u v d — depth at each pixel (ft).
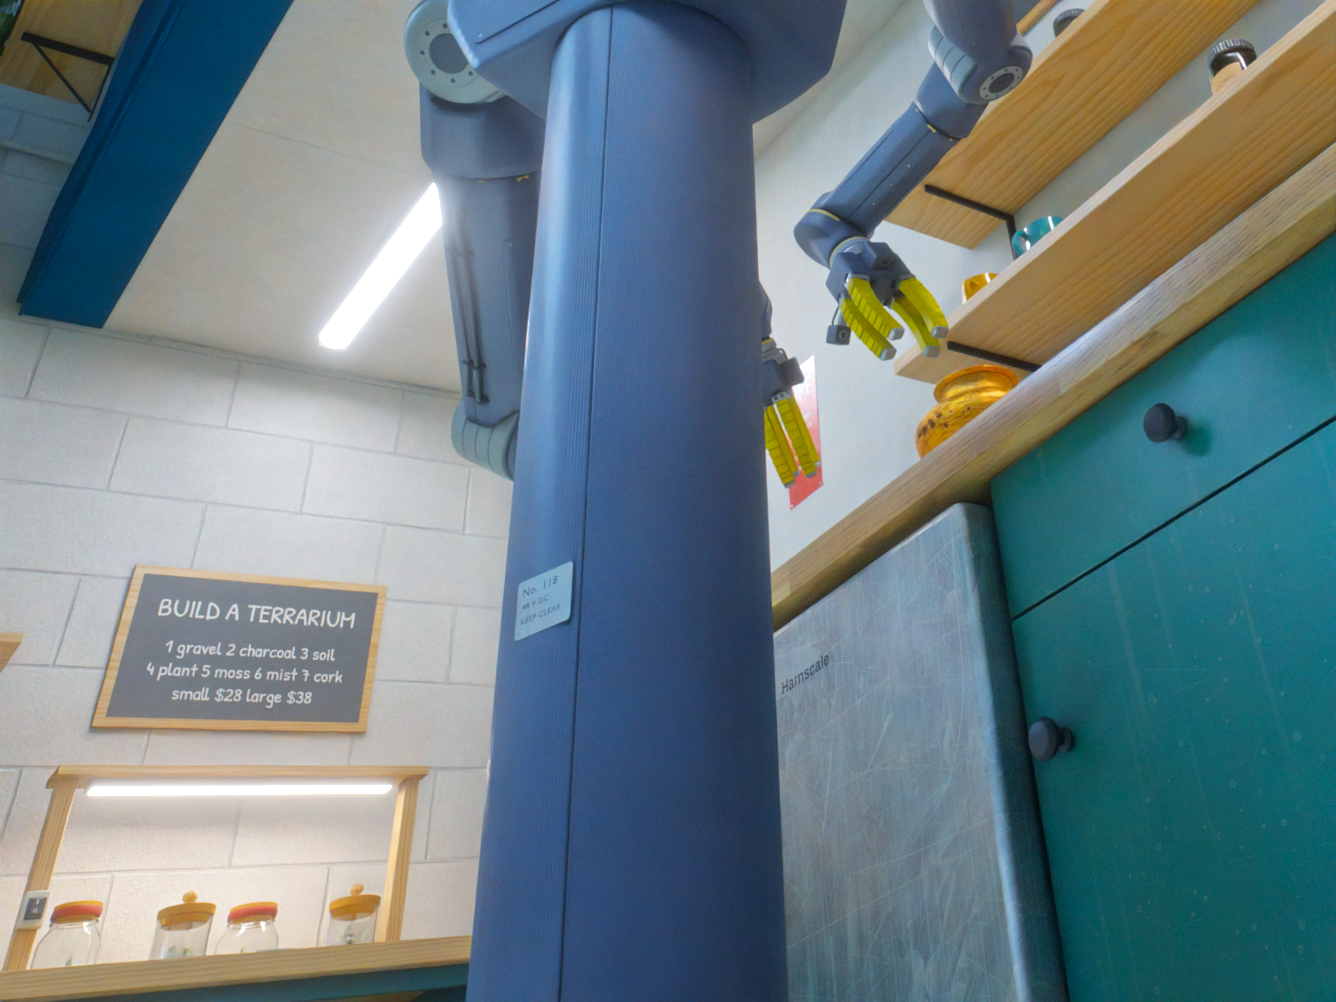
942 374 6.911
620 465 2.405
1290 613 3.204
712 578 2.346
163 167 9.239
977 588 3.934
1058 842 3.508
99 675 9.129
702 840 2.061
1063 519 3.899
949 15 4.527
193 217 9.693
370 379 11.704
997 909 3.414
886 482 7.787
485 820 2.130
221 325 10.714
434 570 11.120
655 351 2.575
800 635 4.472
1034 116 7.055
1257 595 3.293
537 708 2.152
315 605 10.294
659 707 2.153
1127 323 3.778
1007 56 4.877
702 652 2.248
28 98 11.071
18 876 8.256
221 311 10.579
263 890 9.064
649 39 3.109
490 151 3.988
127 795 8.856
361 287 10.489
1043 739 3.527
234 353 11.022
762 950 2.051
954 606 3.932
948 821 3.653
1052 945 3.391
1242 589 3.334
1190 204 6.181
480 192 4.045
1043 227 6.622
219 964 7.099
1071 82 6.904
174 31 8.368
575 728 2.112
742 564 2.422
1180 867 3.199
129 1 10.024
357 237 10.246
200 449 10.411
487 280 4.176
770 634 2.446
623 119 2.939
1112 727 3.500
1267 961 2.948
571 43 3.152
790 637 4.512
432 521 11.350
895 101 9.191
